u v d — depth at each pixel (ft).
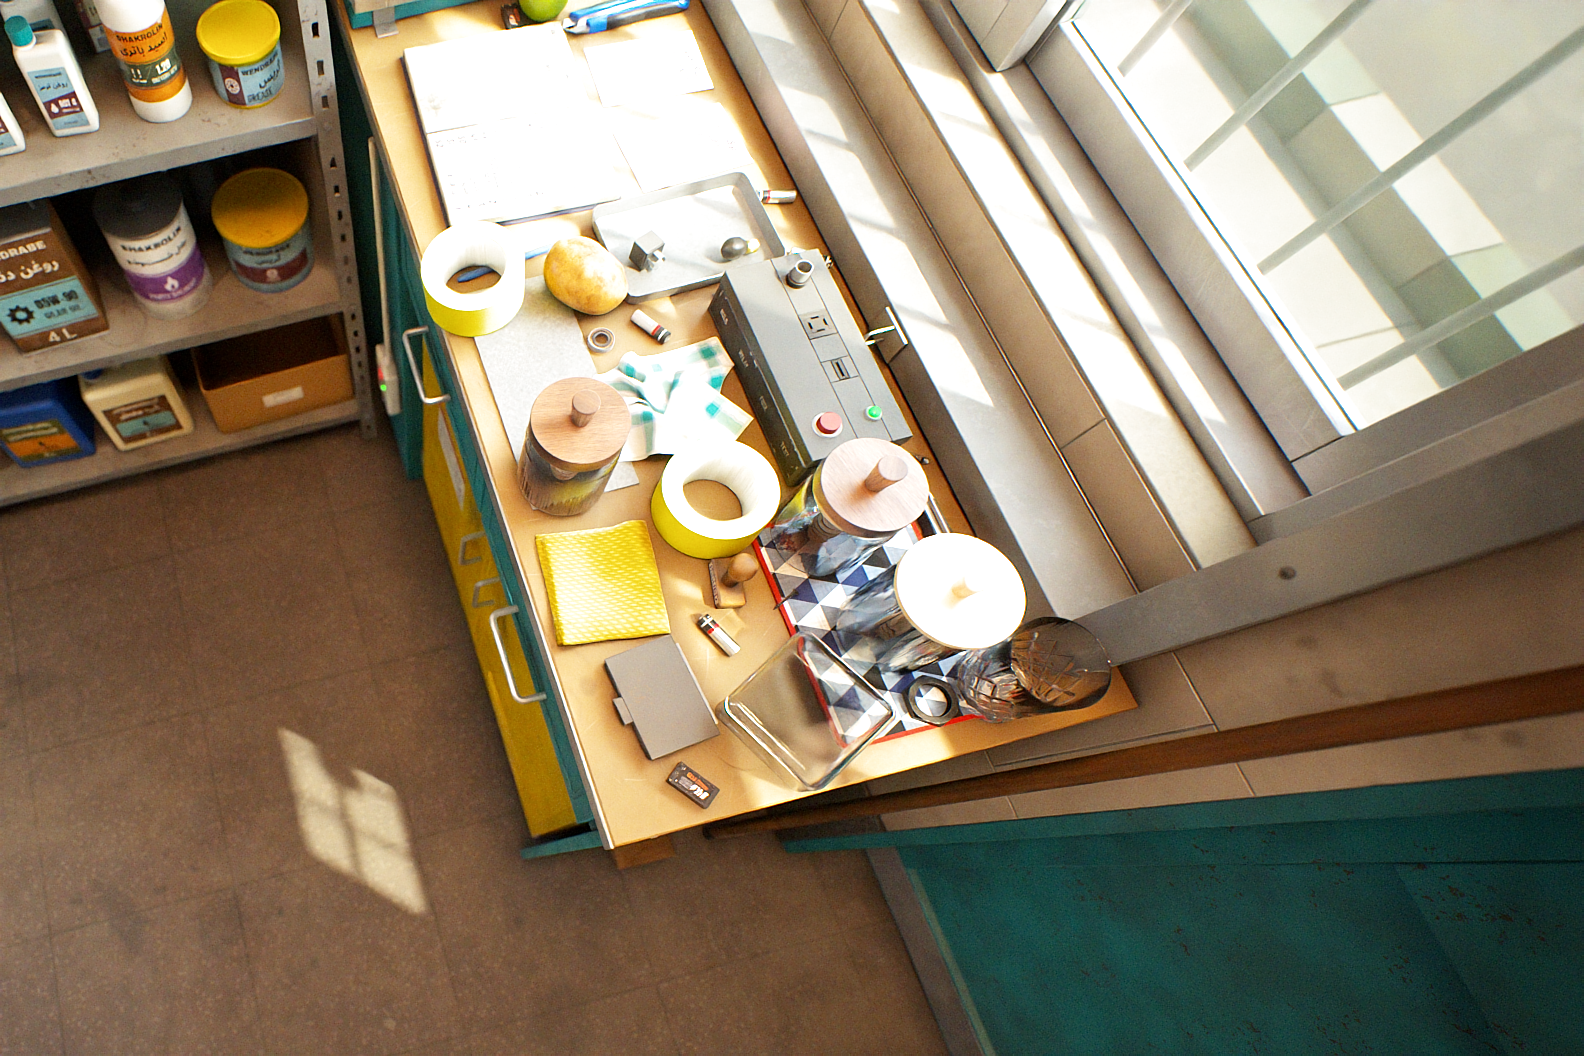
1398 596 1.912
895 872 5.141
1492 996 2.336
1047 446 2.695
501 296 2.914
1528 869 2.190
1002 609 2.252
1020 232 2.686
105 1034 5.297
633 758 2.608
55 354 4.888
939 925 4.920
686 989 5.256
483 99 3.359
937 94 2.867
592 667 2.699
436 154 3.283
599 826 2.625
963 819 3.623
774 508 2.646
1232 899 3.075
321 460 6.461
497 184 3.228
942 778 3.692
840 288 3.095
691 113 3.361
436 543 6.219
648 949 5.333
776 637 2.707
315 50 3.434
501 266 3.059
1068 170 2.688
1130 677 2.644
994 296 2.780
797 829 5.171
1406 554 1.650
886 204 3.001
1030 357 2.704
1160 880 3.357
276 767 5.764
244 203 4.638
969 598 2.264
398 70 3.492
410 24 3.567
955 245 2.884
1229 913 3.101
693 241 3.175
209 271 5.005
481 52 3.434
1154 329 2.503
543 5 3.394
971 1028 4.779
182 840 5.639
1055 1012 4.146
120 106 3.792
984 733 2.593
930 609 2.259
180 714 5.900
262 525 6.314
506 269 2.935
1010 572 2.282
